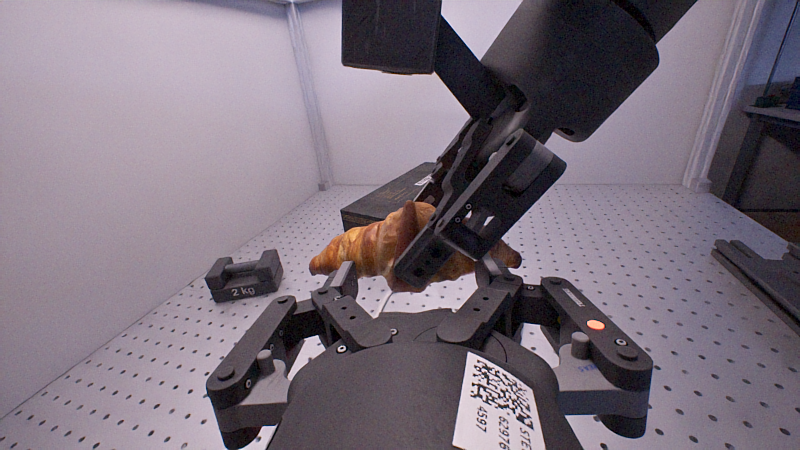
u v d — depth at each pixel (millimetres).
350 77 894
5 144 372
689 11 628
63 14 418
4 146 371
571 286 132
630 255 528
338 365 68
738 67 621
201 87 614
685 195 706
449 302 473
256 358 109
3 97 369
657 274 477
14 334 384
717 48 639
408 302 483
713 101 657
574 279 488
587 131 155
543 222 669
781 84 1590
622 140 760
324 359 105
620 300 437
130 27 493
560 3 135
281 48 834
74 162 433
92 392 396
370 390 56
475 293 125
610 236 588
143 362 432
